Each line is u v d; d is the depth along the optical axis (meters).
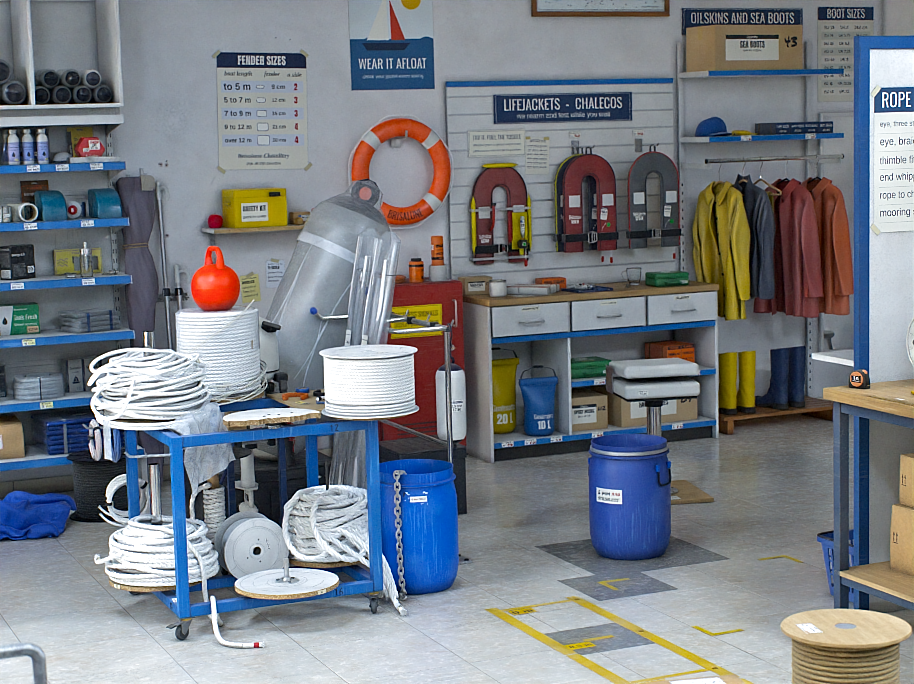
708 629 6.448
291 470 8.033
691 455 9.790
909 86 6.409
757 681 5.839
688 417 10.298
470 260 10.045
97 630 6.652
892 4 10.977
